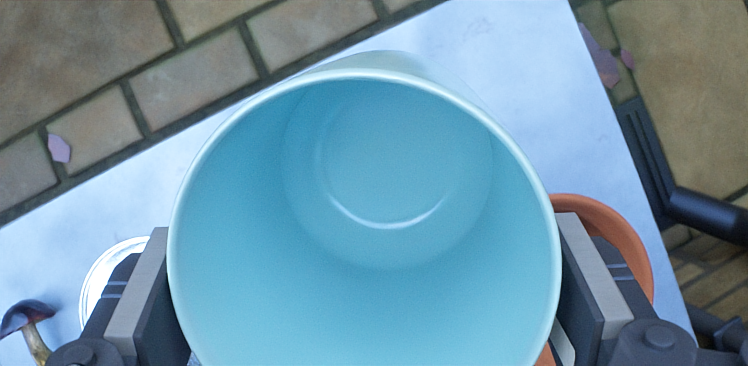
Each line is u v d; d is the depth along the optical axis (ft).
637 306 0.367
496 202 0.605
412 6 4.008
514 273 0.476
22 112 3.869
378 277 0.663
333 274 0.642
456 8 1.229
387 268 0.683
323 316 0.560
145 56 3.893
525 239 0.462
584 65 1.255
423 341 0.523
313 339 0.519
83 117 3.898
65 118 3.893
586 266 0.381
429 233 0.696
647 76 4.121
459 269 0.610
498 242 0.554
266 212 0.597
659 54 4.114
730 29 4.135
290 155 0.674
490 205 0.629
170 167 1.217
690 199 3.740
